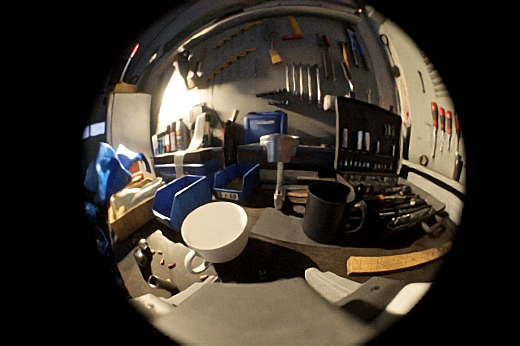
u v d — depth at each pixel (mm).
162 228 151
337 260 118
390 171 362
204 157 363
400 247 83
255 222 220
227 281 94
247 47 355
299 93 428
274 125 452
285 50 343
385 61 204
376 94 323
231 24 247
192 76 427
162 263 78
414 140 228
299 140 204
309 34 266
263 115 445
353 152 393
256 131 474
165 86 492
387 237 105
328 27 205
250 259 135
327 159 537
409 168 296
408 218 118
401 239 97
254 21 249
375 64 253
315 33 254
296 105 451
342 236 163
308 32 260
